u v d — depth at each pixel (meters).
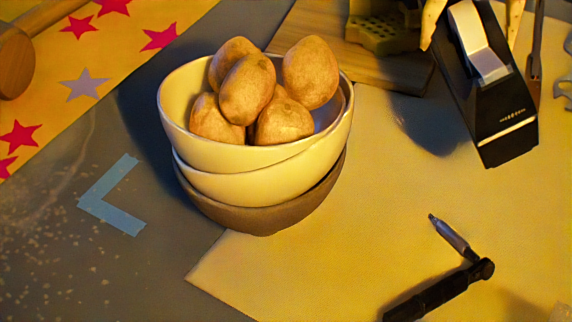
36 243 0.926
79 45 1.141
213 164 0.822
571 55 1.101
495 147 0.855
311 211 0.871
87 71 1.107
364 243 0.912
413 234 0.919
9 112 1.058
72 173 0.992
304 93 0.875
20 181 0.986
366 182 0.969
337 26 1.138
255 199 0.833
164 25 1.168
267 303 0.866
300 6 1.168
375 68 1.080
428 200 0.948
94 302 0.873
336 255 0.903
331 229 0.925
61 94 1.079
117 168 0.996
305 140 0.819
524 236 0.913
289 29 1.136
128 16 1.183
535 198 0.948
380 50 1.093
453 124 1.027
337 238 0.917
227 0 1.204
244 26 1.164
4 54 1.030
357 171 0.981
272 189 0.826
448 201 0.947
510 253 0.899
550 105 1.045
